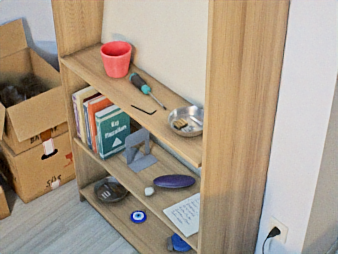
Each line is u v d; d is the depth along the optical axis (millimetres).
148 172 2197
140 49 2037
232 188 1798
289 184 1850
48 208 2568
